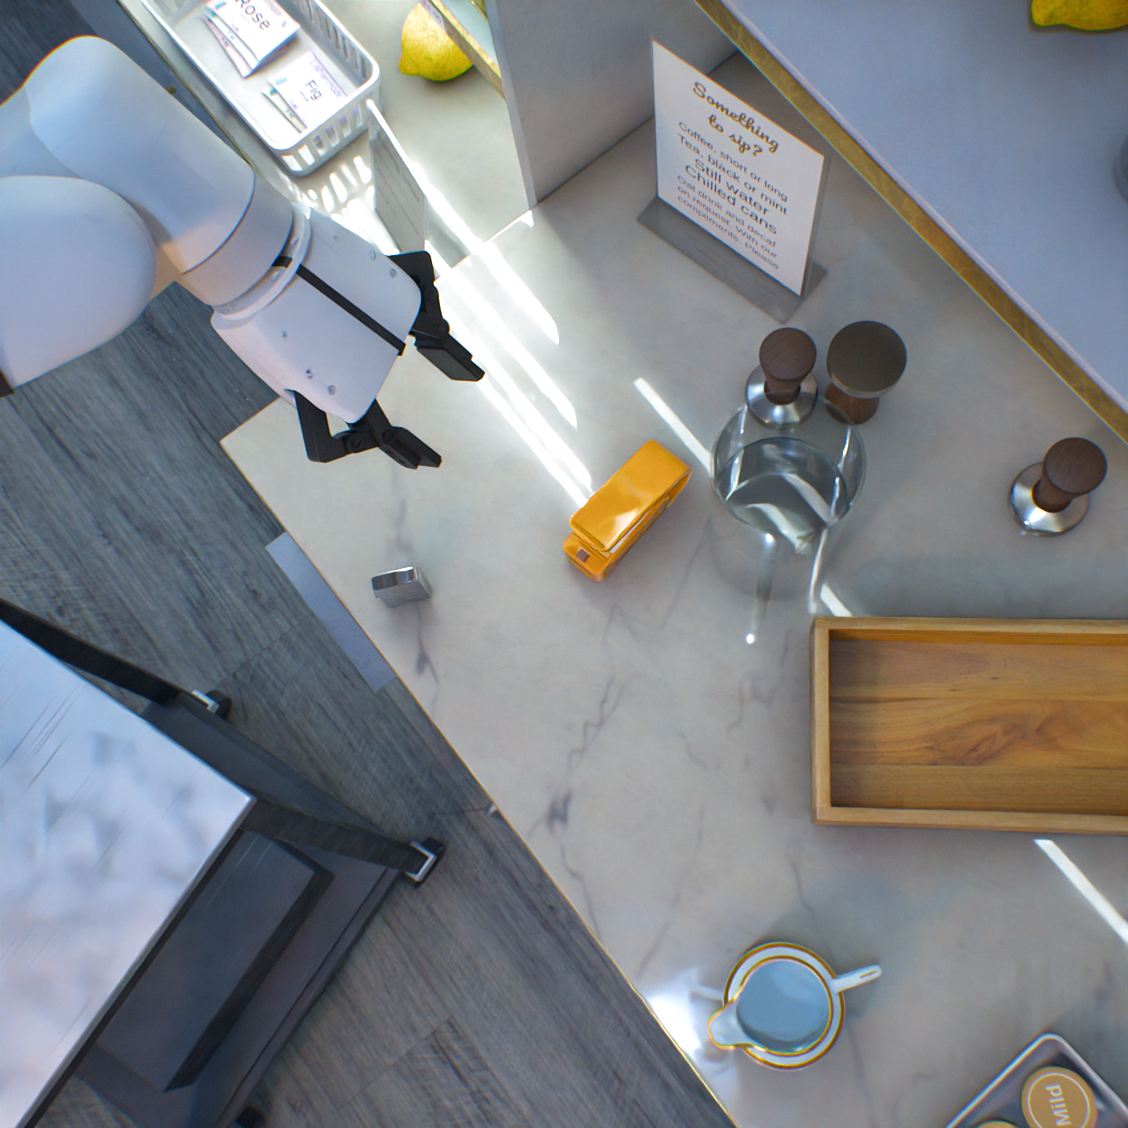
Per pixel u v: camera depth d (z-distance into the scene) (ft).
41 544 7.031
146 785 3.726
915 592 3.623
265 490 3.839
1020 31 2.388
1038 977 3.365
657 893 3.482
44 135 2.287
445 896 6.431
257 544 6.942
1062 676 3.502
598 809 3.546
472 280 3.951
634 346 3.861
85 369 7.258
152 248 2.245
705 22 3.833
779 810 3.510
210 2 4.756
